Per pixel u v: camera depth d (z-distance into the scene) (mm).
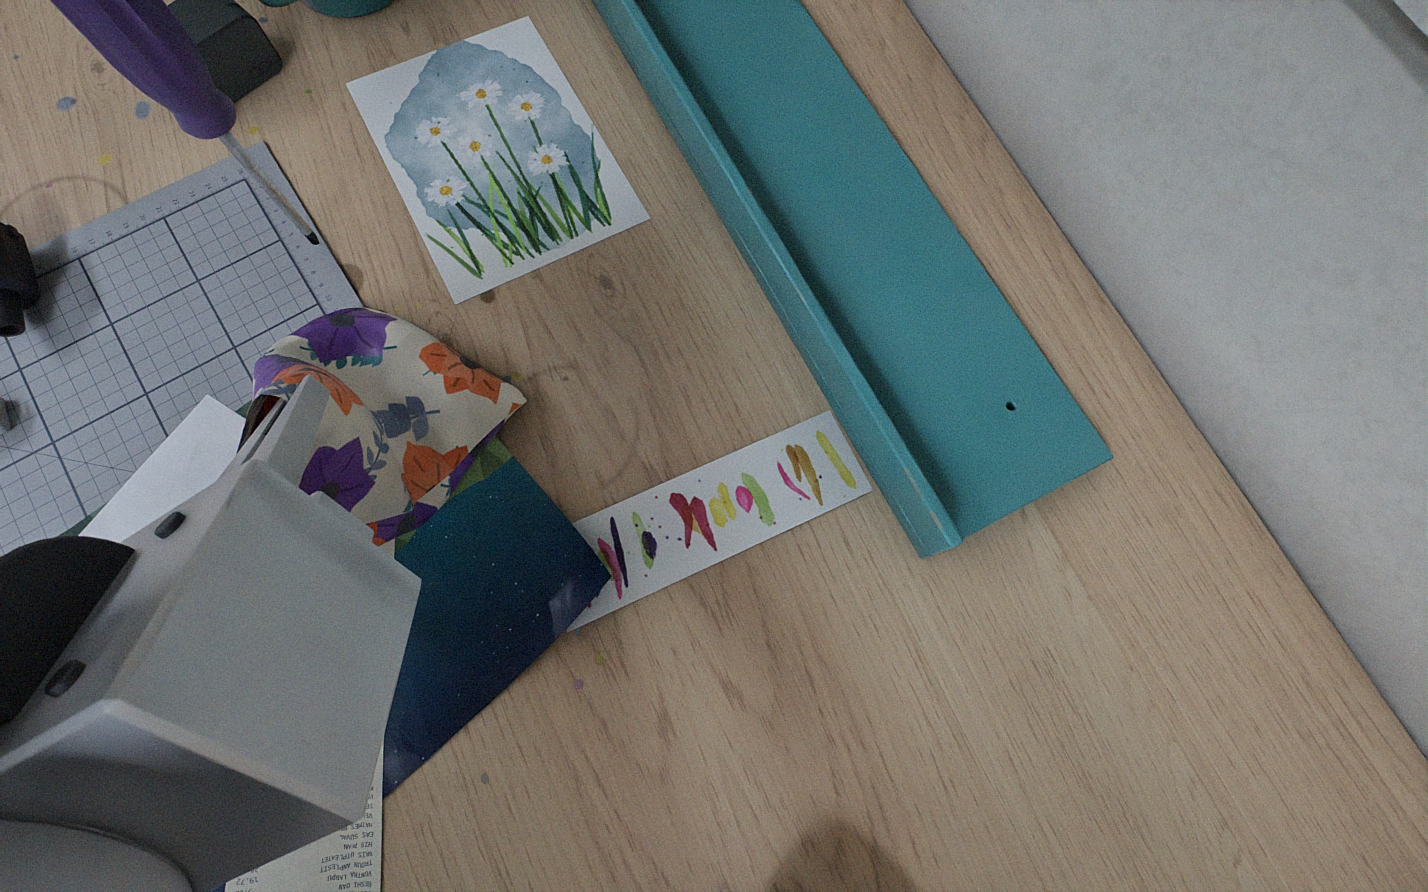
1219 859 337
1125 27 351
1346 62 273
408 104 447
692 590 364
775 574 369
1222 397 384
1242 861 337
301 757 125
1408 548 325
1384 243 286
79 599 134
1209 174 341
